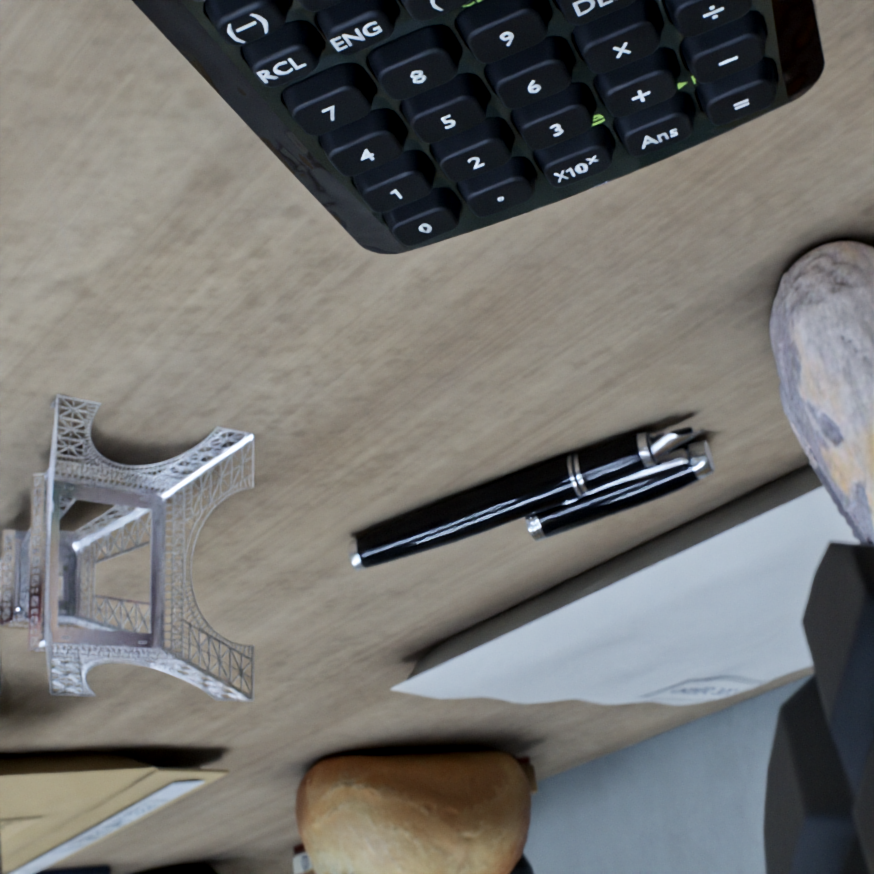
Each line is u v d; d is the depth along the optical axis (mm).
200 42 199
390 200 239
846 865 63
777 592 553
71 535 422
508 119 230
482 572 537
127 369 335
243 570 481
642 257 336
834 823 65
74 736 640
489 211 248
